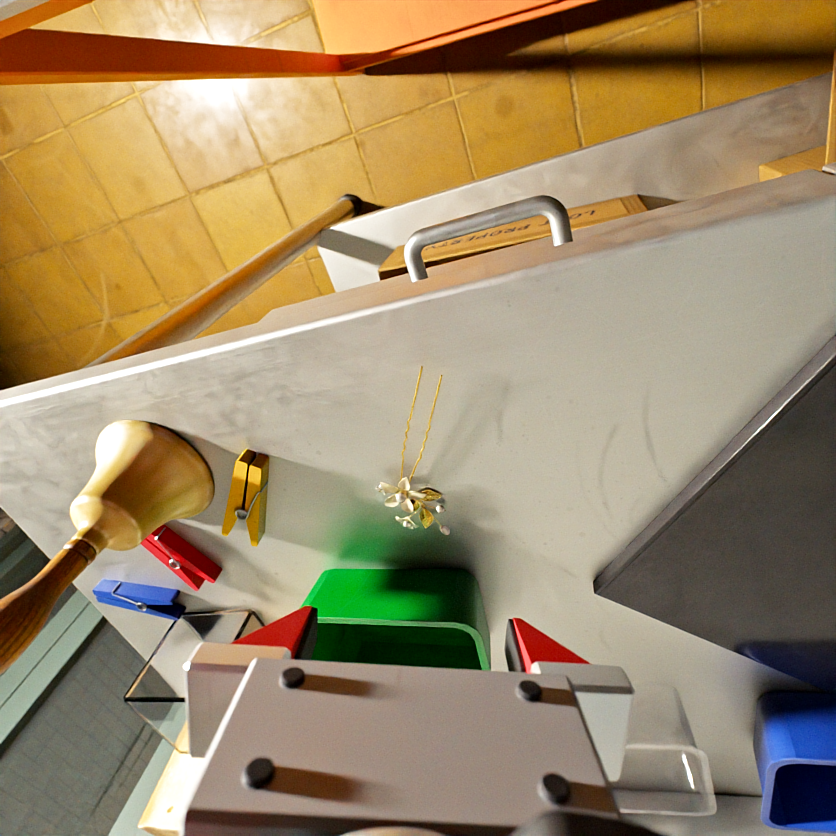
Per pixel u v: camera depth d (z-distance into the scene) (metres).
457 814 0.099
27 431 0.353
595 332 0.241
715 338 0.232
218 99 1.007
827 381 0.223
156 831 0.423
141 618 0.464
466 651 0.384
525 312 0.242
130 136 1.078
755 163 0.720
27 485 0.386
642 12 0.820
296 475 0.328
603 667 0.157
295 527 0.356
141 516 0.306
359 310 0.259
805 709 0.340
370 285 0.400
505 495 0.305
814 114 0.678
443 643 0.393
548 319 0.242
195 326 0.568
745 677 0.356
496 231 0.784
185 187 1.117
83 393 0.323
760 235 0.206
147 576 0.424
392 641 0.404
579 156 0.756
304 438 0.310
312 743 0.113
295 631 0.175
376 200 1.059
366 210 1.074
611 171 0.759
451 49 0.894
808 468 0.247
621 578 0.311
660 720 0.403
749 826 0.423
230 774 0.105
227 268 1.206
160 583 0.426
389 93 0.948
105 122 1.071
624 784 0.469
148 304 1.301
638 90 0.877
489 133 0.955
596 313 0.236
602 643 0.364
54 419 0.341
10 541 1.418
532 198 0.293
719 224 0.208
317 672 0.135
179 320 0.548
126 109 1.049
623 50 0.851
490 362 0.259
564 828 0.064
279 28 0.923
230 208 1.125
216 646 0.156
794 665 0.325
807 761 0.312
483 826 0.098
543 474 0.292
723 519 0.273
